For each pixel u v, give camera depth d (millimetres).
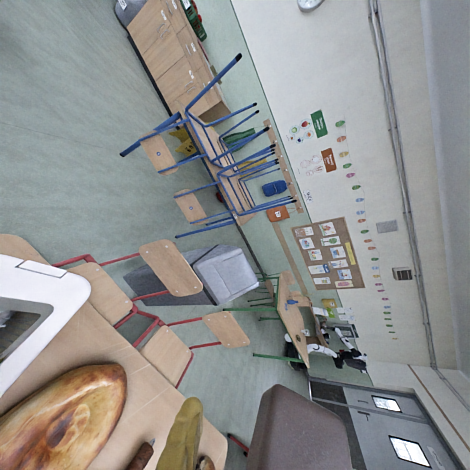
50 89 1031
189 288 632
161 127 1128
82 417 299
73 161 1003
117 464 329
